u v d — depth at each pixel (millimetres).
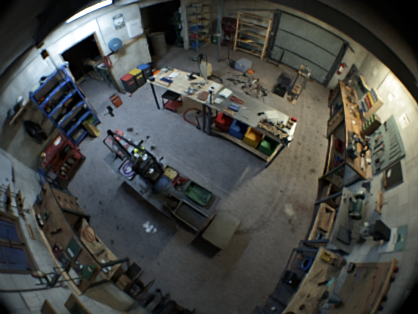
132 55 3360
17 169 1537
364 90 2240
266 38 3873
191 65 4391
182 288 1780
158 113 3380
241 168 2728
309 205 2344
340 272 1094
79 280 1051
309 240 1813
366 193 1469
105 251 1838
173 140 3022
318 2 661
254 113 2214
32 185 1821
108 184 2589
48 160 1959
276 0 937
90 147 2993
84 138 3126
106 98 3792
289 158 2808
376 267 563
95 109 3599
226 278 1859
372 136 1704
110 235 2145
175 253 2065
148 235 2190
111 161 2206
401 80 473
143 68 3588
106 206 2388
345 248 1205
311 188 2495
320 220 1999
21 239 776
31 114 1739
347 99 2544
